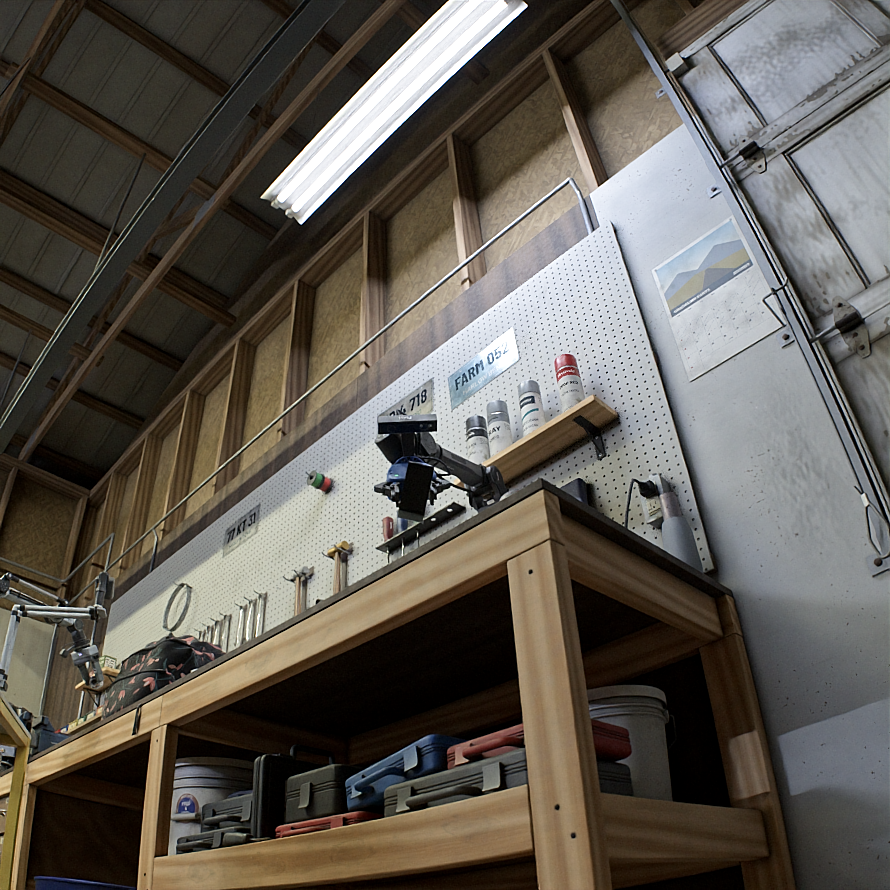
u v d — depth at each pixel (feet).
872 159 5.318
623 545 4.296
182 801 6.168
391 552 8.001
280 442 11.325
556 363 6.778
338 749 7.057
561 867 2.802
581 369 6.953
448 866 3.265
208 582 11.115
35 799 8.060
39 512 18.157
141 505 15.947
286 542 9.786
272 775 4.990
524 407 6.873
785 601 4.705
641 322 6.609
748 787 4.229
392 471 5.019
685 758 4.767
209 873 4.566
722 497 5.396
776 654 4.602
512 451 6.685
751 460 5.329
